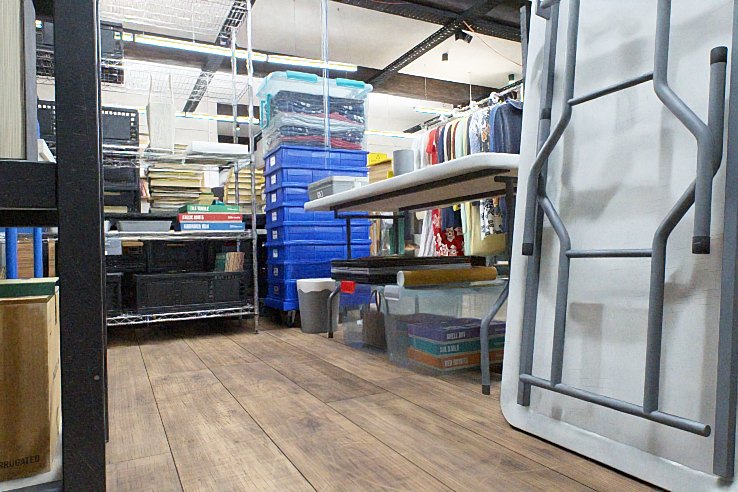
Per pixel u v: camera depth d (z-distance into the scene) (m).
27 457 0.835
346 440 1.215
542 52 1.355
